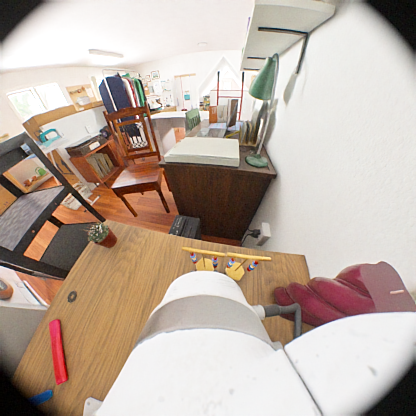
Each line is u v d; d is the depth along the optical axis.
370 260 0.109
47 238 1.065
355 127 0.140
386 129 0.092
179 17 1.171
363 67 0.100
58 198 0.563
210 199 0.714
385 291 0.055
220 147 0.552
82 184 1.520
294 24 0.178
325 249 0.197
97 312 0.182
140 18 1.048
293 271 0.230
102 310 0.186
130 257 0.266
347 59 0.123
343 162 0.172
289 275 0.225
